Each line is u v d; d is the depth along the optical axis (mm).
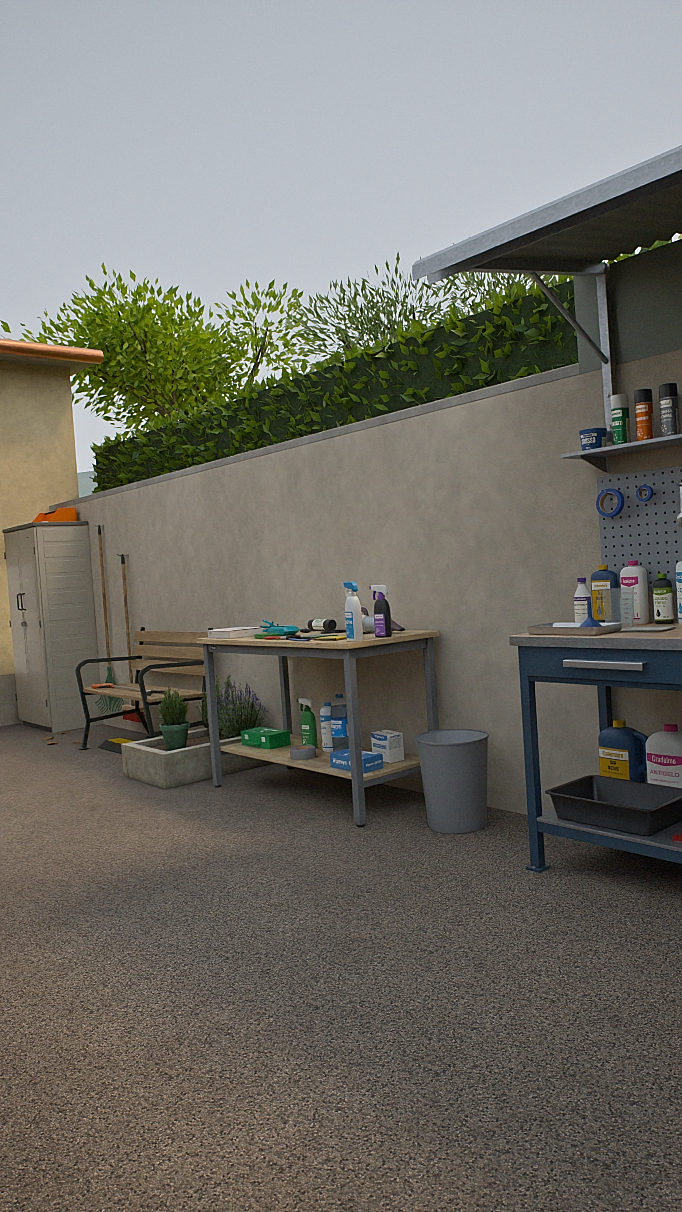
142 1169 1664
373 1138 1715
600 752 3348
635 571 3241
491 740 3993
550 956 2462
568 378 3531
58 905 3121
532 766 3134
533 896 2915
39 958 2674
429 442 4155
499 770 3969
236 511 5480
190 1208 1550
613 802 3218
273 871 3342
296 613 5073
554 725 3713
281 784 4741
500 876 3124
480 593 3979
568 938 2571
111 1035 2182
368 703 4638
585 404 3479
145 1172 1655
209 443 6444
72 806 4552
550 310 4133
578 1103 1781
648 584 3307
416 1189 1562
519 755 3872
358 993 2322
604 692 3451
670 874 3023
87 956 2668
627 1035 2023
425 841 3585
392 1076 1926
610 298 3344
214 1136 1753
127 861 3578
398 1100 1835
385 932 2706
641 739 3248
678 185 2438
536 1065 1929
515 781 3901
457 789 3638
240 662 5573
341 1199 1549
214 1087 1927
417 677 4337
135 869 3470
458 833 3662
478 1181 1572
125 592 6655
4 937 2856
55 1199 1593
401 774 4019
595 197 2325
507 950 2520
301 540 4985
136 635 6473
